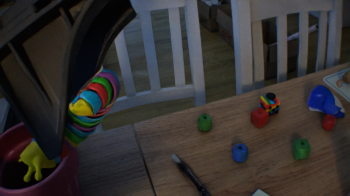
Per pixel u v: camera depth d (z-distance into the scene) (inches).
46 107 6.74
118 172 18.44
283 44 30.36
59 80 6.68
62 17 6.54
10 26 5.89
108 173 18.43
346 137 18.09
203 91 38.39
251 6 26.55
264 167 17.35
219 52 93.75
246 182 16.61
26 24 5.88
